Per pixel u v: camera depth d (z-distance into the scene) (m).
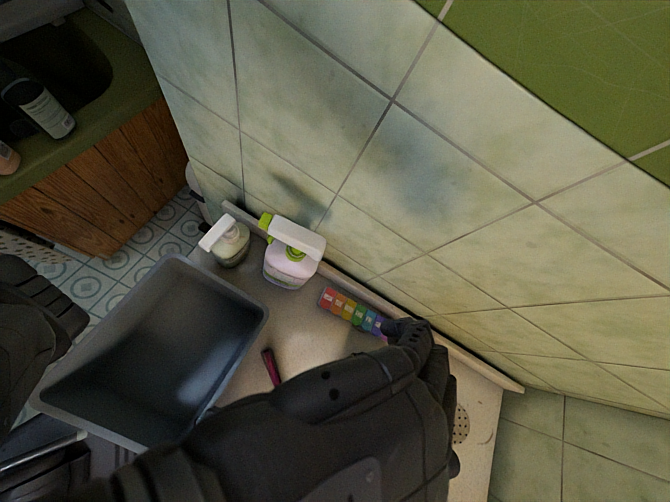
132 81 0.854
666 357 0.307
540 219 0.231
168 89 0.332
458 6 0.148
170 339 0.461
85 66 1.026
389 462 0.092
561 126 0.170
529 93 0.164
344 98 0.224
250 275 0.537
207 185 0.531
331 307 0.541
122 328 0.409
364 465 0.086
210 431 0.080
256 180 0.417
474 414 0.592
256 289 0.532
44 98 0.658
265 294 0.535
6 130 1.072
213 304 0.498
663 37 0.129
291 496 0.074
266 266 0.457
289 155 0.325
